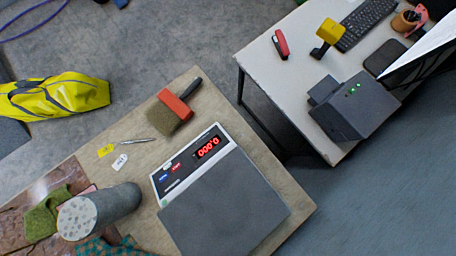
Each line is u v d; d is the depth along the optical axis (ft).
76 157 1.895
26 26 5.779
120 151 1.903
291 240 1.764
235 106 5.012
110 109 5.045
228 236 1.361
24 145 4.829
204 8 5.851
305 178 2.800
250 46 2.679
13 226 1.736
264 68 2.586
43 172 4.648
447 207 1.020
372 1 2.766
